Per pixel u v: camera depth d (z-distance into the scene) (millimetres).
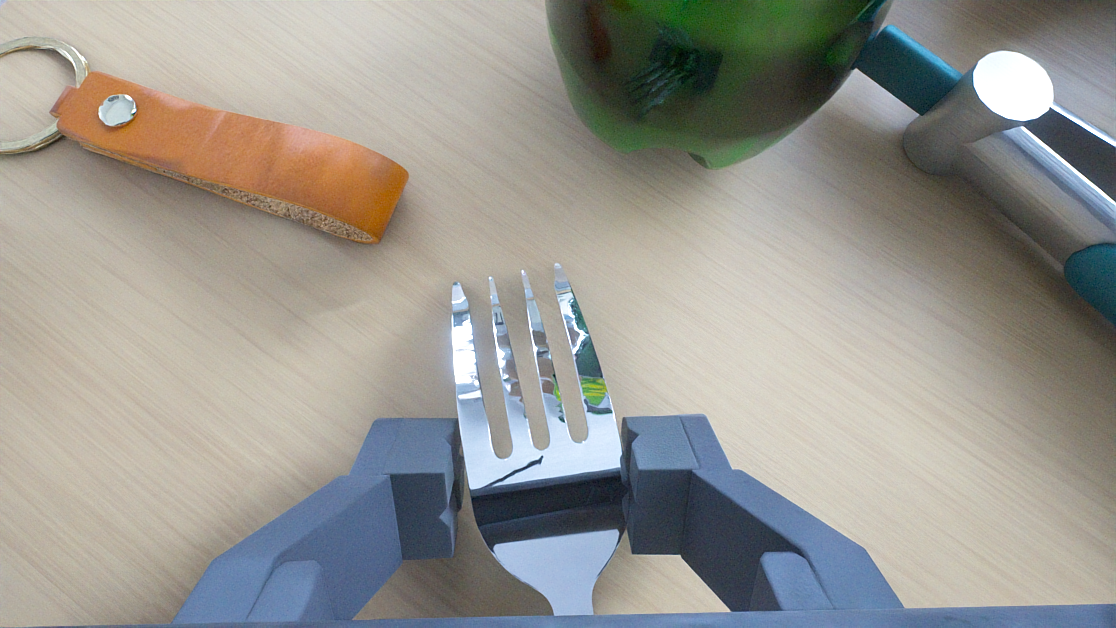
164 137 117
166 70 129
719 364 117
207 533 106
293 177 110
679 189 127
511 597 105
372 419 112
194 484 108
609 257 122
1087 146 114
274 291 118
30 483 107
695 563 89
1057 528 112
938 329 121
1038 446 116
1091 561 111
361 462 86
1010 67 111
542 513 92
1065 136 115
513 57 133
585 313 119
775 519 74
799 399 116
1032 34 141
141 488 107
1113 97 137
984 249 126
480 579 106
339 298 118
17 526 105
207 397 112
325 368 114
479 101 130
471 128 128
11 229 119
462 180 125
